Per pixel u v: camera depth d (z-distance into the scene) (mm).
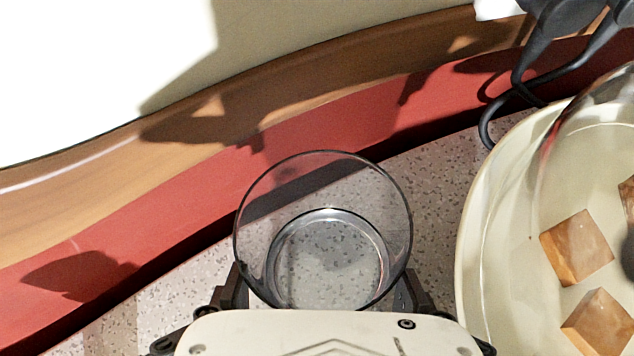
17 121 110
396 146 315
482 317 221
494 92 298
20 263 164
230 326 123
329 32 151
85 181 136
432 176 298
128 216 187
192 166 177
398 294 212
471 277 219
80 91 111
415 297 189
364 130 262
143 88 123
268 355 115
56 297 205
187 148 161
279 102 171
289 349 119
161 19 105
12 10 90
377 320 143
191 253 282
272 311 134
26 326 212
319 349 122
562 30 168
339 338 129
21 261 163
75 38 99
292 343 122
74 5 93
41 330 226
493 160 221
